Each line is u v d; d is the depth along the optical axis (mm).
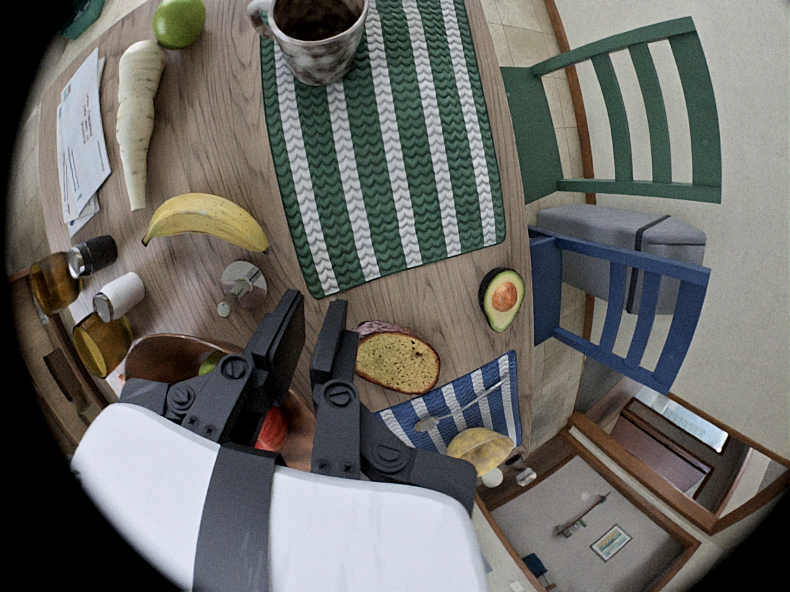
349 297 288
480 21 277
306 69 181
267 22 185
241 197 223
